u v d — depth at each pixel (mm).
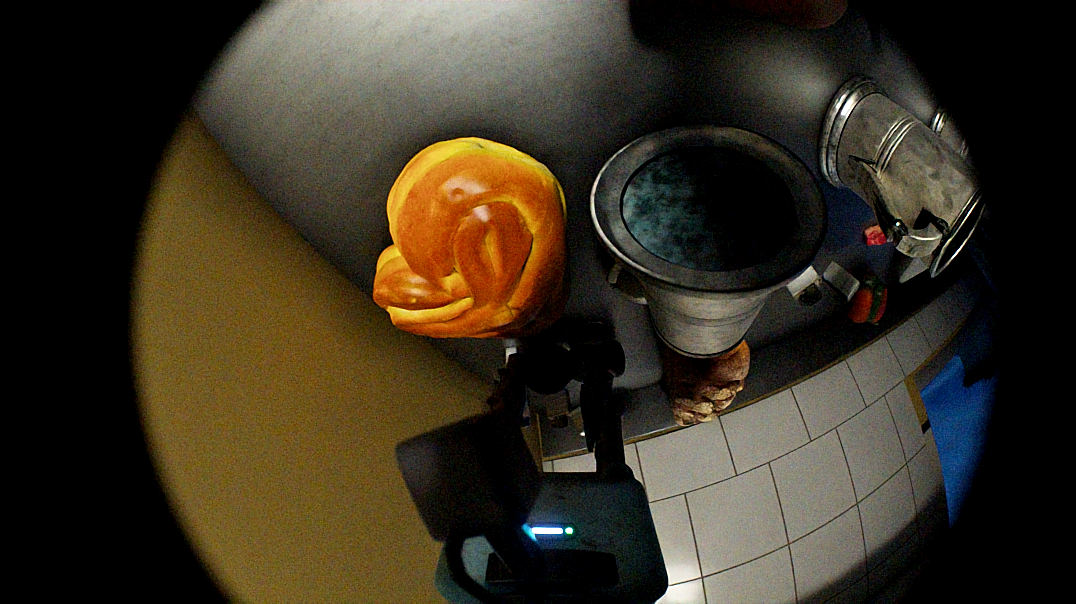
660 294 124
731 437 380
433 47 75
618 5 70
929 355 249
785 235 85
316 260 152
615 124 122
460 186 99
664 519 348
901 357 290
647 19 75
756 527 289
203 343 59
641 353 347
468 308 161
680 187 114
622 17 75
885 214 82
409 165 100
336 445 132
